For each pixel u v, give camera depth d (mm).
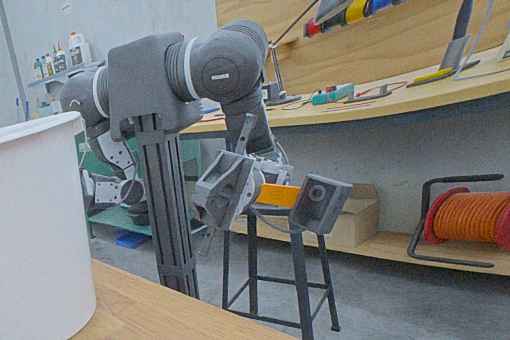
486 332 1650
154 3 2888
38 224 463
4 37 5054
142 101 732
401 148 1982
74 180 504
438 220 1777
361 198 2122
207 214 499
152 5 2910
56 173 467
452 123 1860
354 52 1987
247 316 1662
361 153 2104
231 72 624
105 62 3570
